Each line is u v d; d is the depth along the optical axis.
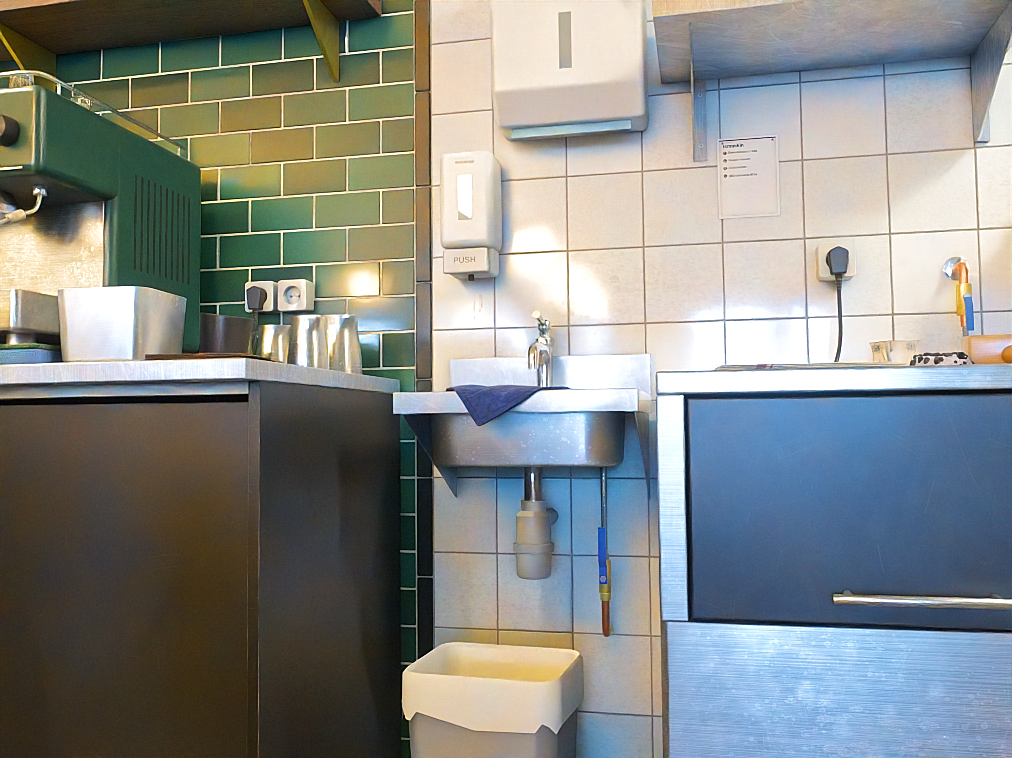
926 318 1.644
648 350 1.752
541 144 1.820
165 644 1.312
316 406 1.454
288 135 1.945
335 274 1.905
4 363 1.342
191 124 2.000
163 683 1.310
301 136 1.938
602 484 1.701
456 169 1.757
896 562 1.063
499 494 1.802
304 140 1.936
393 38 1.904
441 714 1.330
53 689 1.349
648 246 1.764
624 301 1.767
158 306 1.377
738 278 1.722
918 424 1.065
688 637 1.109
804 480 1.090
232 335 1.485
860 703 1.062
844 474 1.081
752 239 1.719
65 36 1.987
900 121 1.671
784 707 1.080
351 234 1.901
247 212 1.958
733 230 1.728
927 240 1.650
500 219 1.802
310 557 1.420
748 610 1.097
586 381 1.761
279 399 1.328
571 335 1.787
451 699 1.327
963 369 1.056
